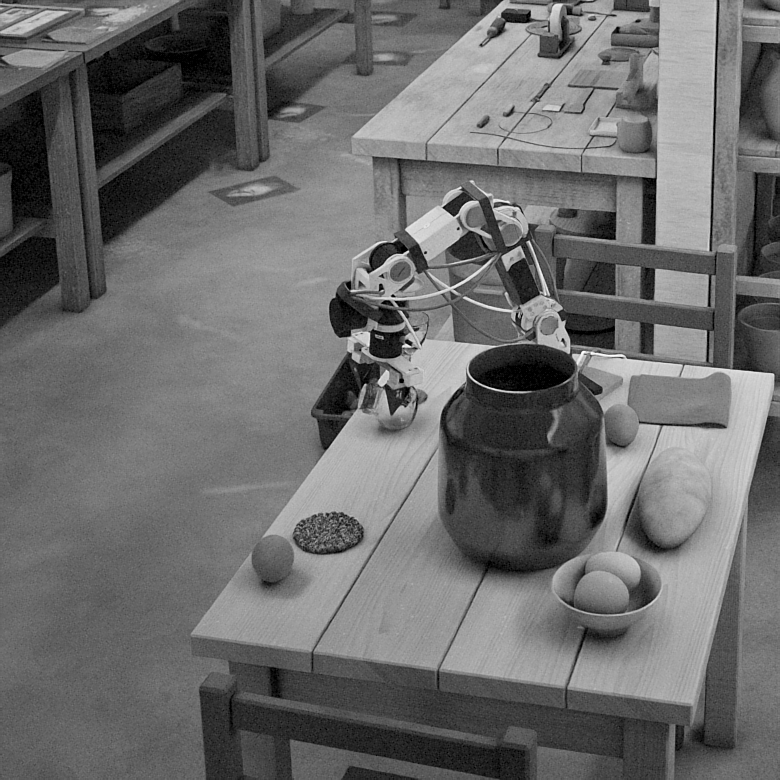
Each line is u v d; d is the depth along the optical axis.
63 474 4.097
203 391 4.518
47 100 4.799
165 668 3.372
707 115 3.598
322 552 2.437
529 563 2.376
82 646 3.440
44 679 3.337
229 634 2.253
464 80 4.222
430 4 8.625
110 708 3.252
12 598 3.600
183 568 3.712
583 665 2.192
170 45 6.557
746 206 4.396
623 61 4.395
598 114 3.960
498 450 2.319
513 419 2.334
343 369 4.428
